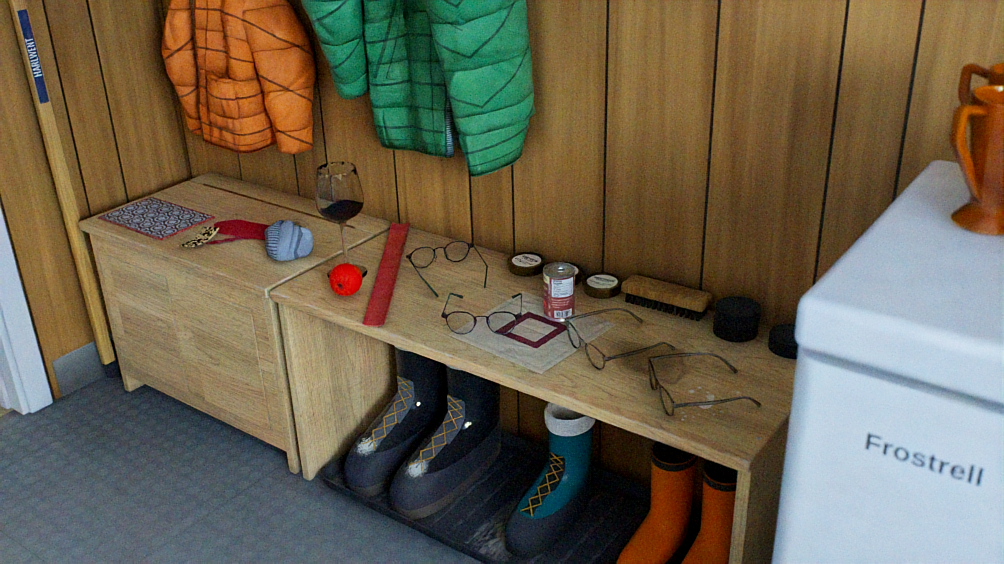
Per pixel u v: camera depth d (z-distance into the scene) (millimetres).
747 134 1608
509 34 1621
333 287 1845
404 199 2132
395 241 2084
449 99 1778
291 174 2322
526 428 2178
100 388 2450
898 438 954
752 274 1701
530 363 1632
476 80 1637
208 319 2087
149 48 2388
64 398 2413
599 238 1864
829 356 984
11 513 2026
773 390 1542
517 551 1858
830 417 989
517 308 1805
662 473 1752
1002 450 896
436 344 1698
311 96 2138
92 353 2463
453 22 1566
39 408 2369
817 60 1495
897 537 996
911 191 1192
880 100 1462
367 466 2015
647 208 1776
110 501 2054
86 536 1958
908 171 1477
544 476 1923
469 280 1914
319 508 2018
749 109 1590
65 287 2360
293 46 2079
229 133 2171
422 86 1798
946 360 891
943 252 1038
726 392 1541
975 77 1373
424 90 1799
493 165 1795
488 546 1896
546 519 1858
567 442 1880
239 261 2020
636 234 1811
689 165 1693
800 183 1586
